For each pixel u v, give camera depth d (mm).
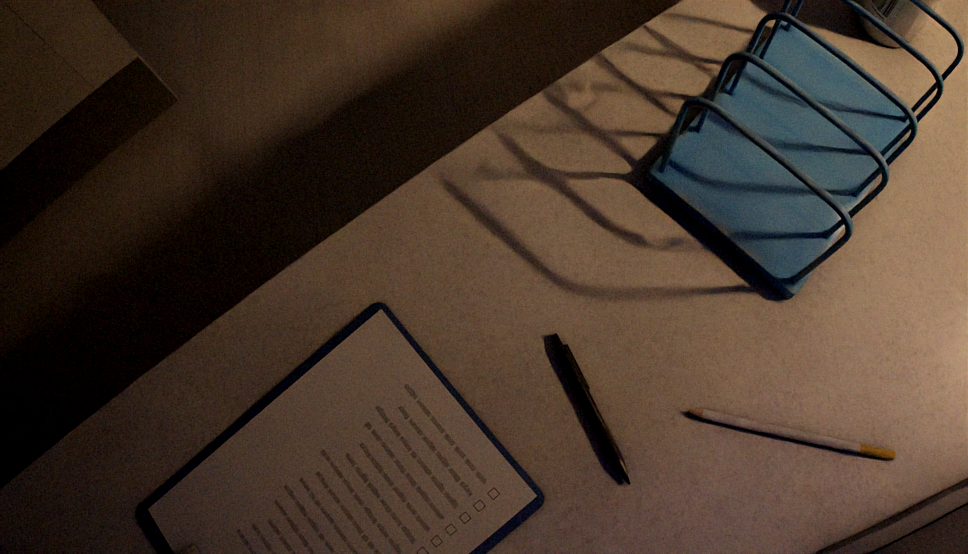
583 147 583
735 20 611
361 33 1951
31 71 1473
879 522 448
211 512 513
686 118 581
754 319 516
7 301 1818
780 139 545
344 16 1983
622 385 513
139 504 525
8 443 1662
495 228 569
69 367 1716
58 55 1498
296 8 2023
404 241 575
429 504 497
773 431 478
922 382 478
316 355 548
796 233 516
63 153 1772
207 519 511
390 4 1976
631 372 516
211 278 1746
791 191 528
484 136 599
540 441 507
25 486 542
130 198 1869
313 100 1891
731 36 605
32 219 1883
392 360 538
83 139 1789
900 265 512
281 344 558
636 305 533
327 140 1839
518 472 499
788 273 507
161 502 520
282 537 500
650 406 505
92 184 1909
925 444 461
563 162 581
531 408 517
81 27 1483
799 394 491
